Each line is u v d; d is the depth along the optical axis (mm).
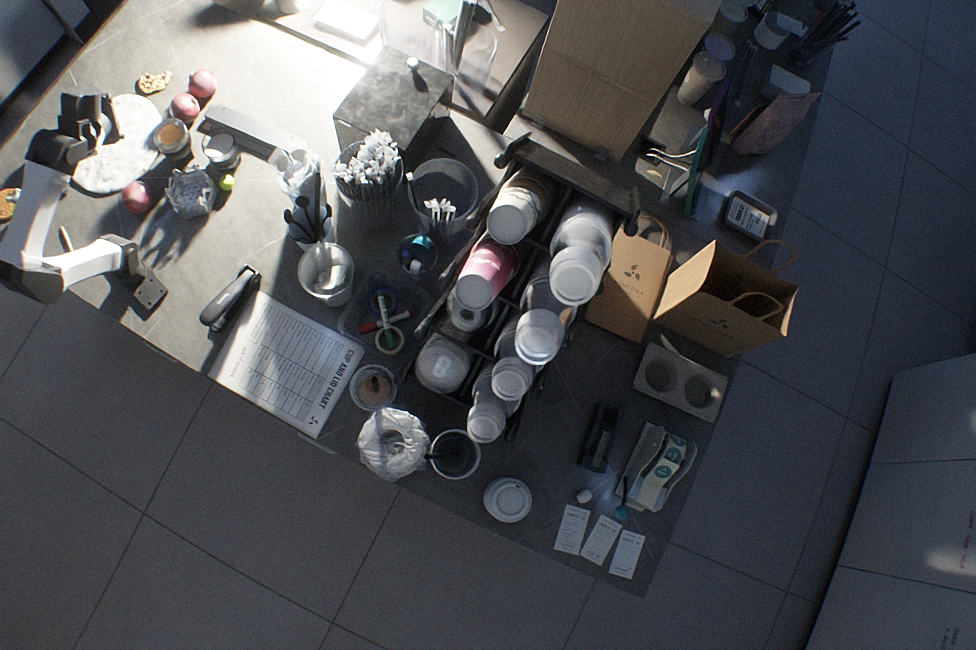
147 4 1475
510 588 2116
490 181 1502
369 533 2085
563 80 1363
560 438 1374
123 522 1930
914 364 2641
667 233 1531
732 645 2182
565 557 1308
